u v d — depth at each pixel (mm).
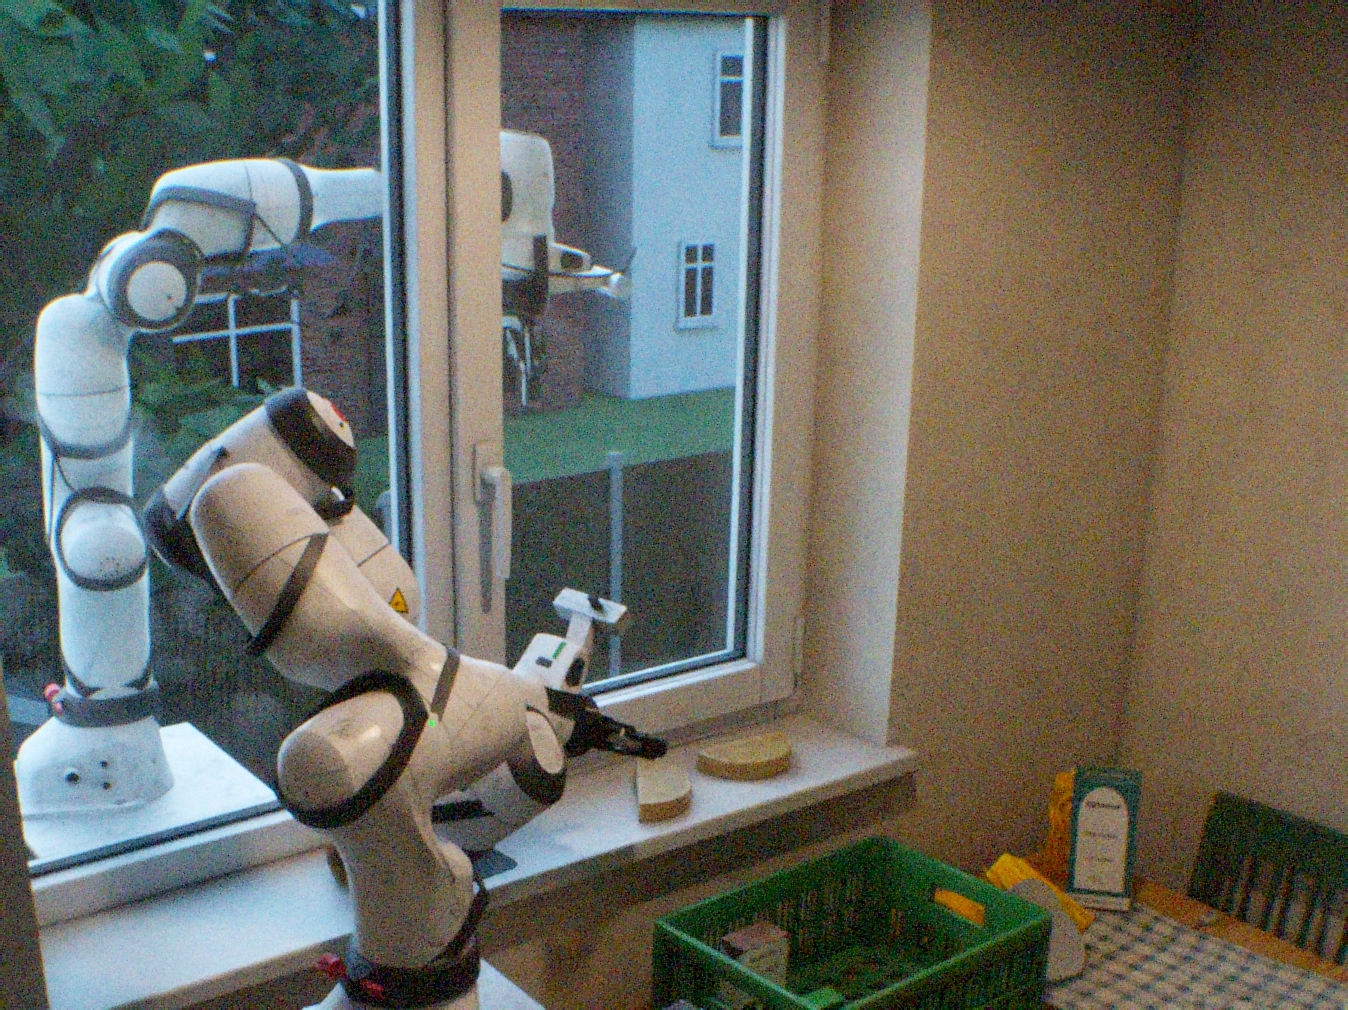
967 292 2233
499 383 2038
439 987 1586
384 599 1723
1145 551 2656
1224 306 2422
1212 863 2604
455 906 1573
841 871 2323
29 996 1782
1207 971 2356
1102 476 2532
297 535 1527
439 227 1941
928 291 2190
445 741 1505
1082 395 2442
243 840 2078
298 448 1606
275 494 1541
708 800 2282
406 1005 1580
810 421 2381
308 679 1558
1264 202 2319
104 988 1838
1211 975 2346
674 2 1986
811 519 2448
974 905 2356
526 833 2190
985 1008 2127
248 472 1546
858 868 2343
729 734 2488
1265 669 2533
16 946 1754
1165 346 2519
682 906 2313
